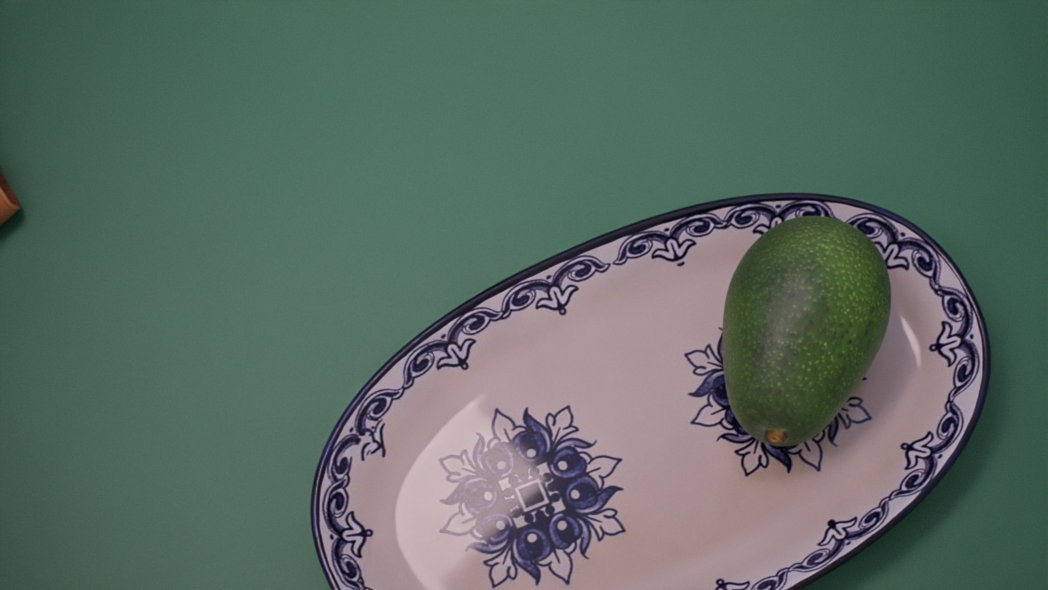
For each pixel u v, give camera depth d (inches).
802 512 33.18
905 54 36.66
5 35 36.71
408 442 33.55
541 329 34.23
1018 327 34.76
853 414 33.82
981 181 35.75
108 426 34.04
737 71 36.52
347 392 34.28
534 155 35.89
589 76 36.47
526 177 35.74
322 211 35.48
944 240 35.34
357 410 33.05
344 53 36.61
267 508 33.54
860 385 34.00
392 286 34.98
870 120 36.18
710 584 32.61
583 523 33.12
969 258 35.22
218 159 35.84
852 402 33.89
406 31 36.78
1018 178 35.78
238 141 35.97
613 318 34.41
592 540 33.02
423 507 33.20
